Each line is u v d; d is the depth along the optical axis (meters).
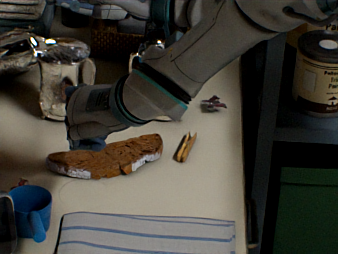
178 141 1.496
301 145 1.852
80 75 1.493
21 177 1.399
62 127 1.514
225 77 1.669
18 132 1.496
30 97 1.585
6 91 1.597
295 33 1.835
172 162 1.448
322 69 1.674
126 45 1.687
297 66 1.714
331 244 1.888
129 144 1.458
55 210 1.338
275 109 1.676
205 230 1.304
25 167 1.420
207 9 1.448
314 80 1.689
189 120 1.548
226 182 1.411
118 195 1.373
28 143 1.472
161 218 1.328
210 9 1.446
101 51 1.699
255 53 1.919
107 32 1.680
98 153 1.434
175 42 1.117
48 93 1.494
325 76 1.680
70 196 1.366
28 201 1.317
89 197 1.366
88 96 1.261
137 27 1.697
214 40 1.009
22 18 1.687
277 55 1.621
